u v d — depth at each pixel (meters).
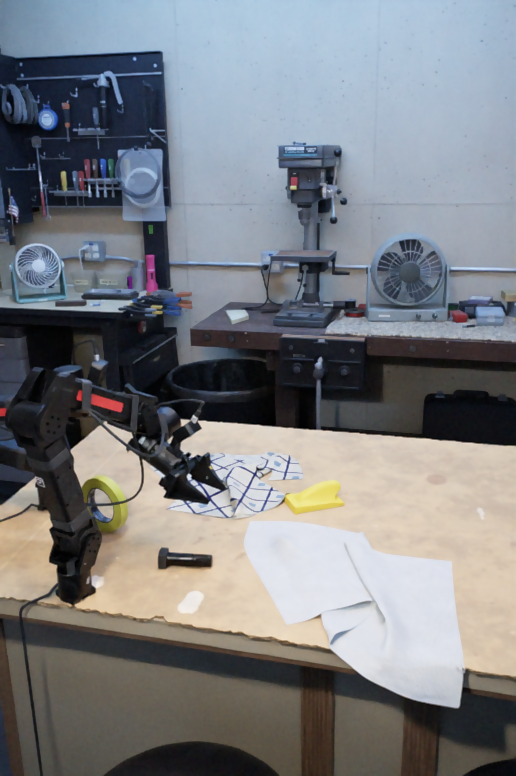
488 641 1.203
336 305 3.177
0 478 3.655
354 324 3.126
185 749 1.355
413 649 1.180
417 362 3.559
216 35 3.340
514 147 3.165
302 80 3.303
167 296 3.491
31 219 3.749
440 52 3.128
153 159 3.390
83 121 3.540
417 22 3.116
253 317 3.329
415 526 1.572
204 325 3.187
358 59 3.218
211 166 3.527
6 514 1.658
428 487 1.753
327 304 3.196
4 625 1.548
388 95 3.231
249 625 1.253
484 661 1.157
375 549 1.484
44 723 1.606
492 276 3.349
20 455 1.634
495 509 1.641
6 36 3.593
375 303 3.524
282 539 1.462
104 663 1.509
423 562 1.433
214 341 3.128
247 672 1.422
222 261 3.658
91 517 1.322
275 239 3.555
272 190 3.487
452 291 3.415
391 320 3.158
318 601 1.296
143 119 3.462
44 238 3.871
